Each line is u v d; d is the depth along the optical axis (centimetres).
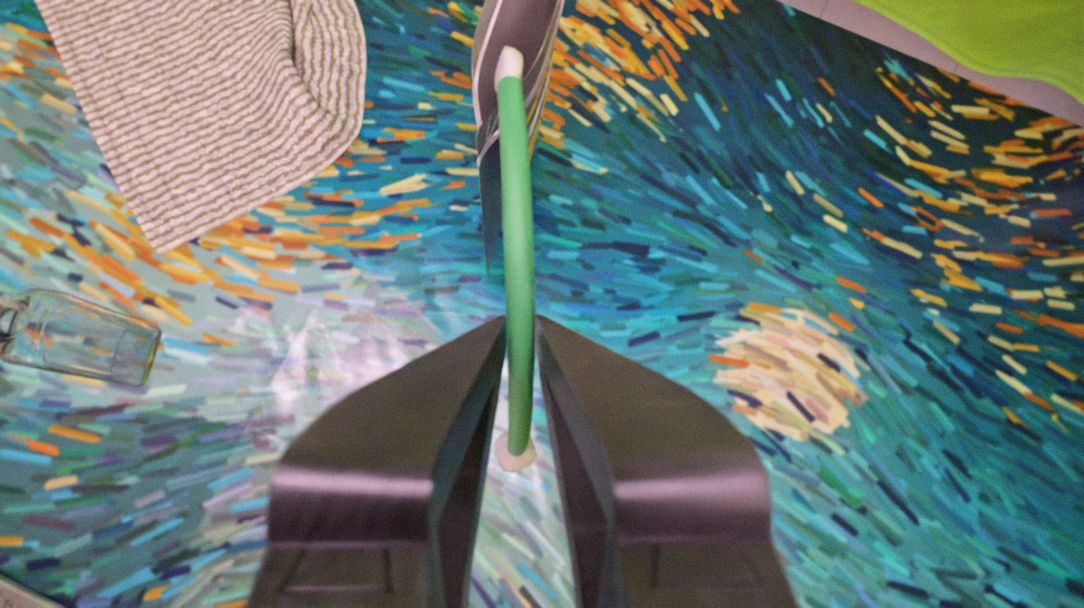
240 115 49.1
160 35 50.5
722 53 53.9
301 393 44.1
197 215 46.7
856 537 43.9
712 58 53.7
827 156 51.9
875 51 55.0
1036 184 52.4
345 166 48.9
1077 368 48.3
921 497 44.9
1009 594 43.6
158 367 44.0
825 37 55.0
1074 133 54.0
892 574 43.4
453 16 53.2
